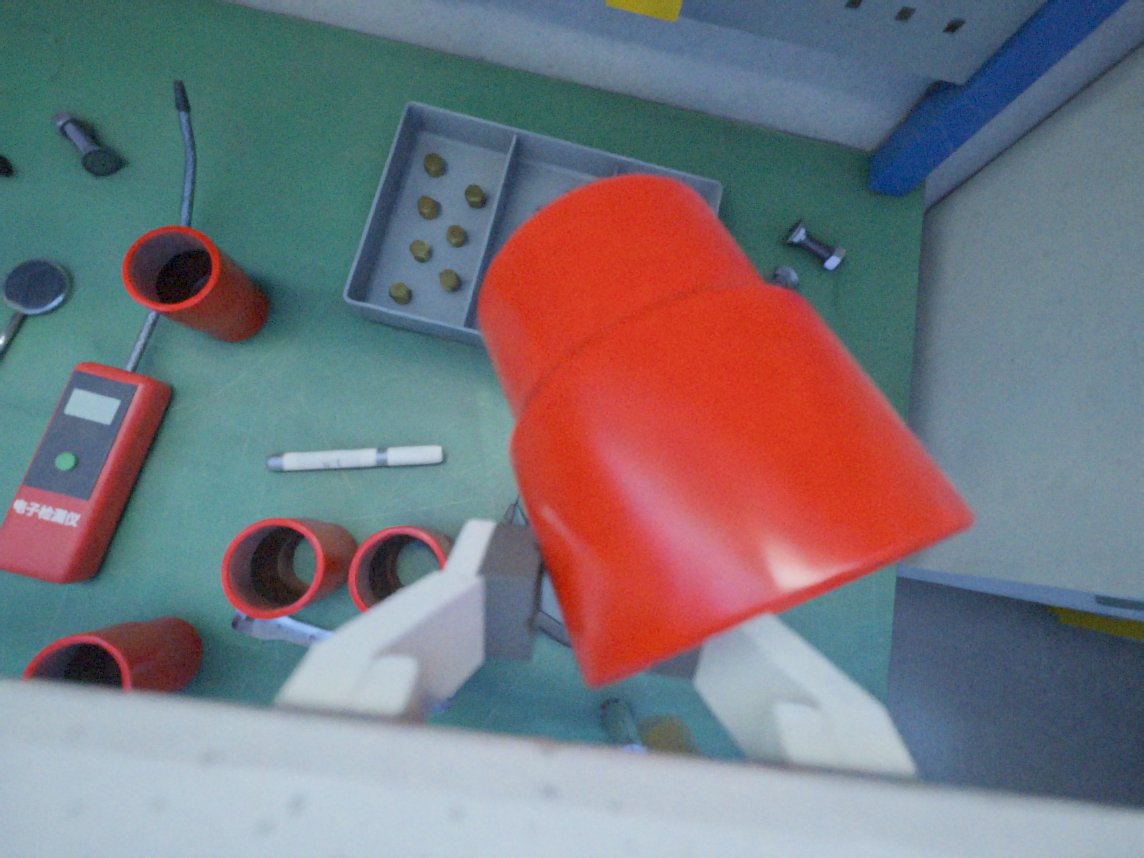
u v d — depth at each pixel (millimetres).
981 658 1269
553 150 477
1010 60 377
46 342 437
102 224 457
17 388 429
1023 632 1289
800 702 61
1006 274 474
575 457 76
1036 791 1228
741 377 70
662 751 424
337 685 59
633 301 83
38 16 484
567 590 78
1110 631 1147
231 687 406
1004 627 1287
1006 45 374
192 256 416
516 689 423
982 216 518
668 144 519
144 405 408
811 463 63
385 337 462
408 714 59
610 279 85
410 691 59
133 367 421
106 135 471
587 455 74
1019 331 448
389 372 457
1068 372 397
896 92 471
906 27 379
